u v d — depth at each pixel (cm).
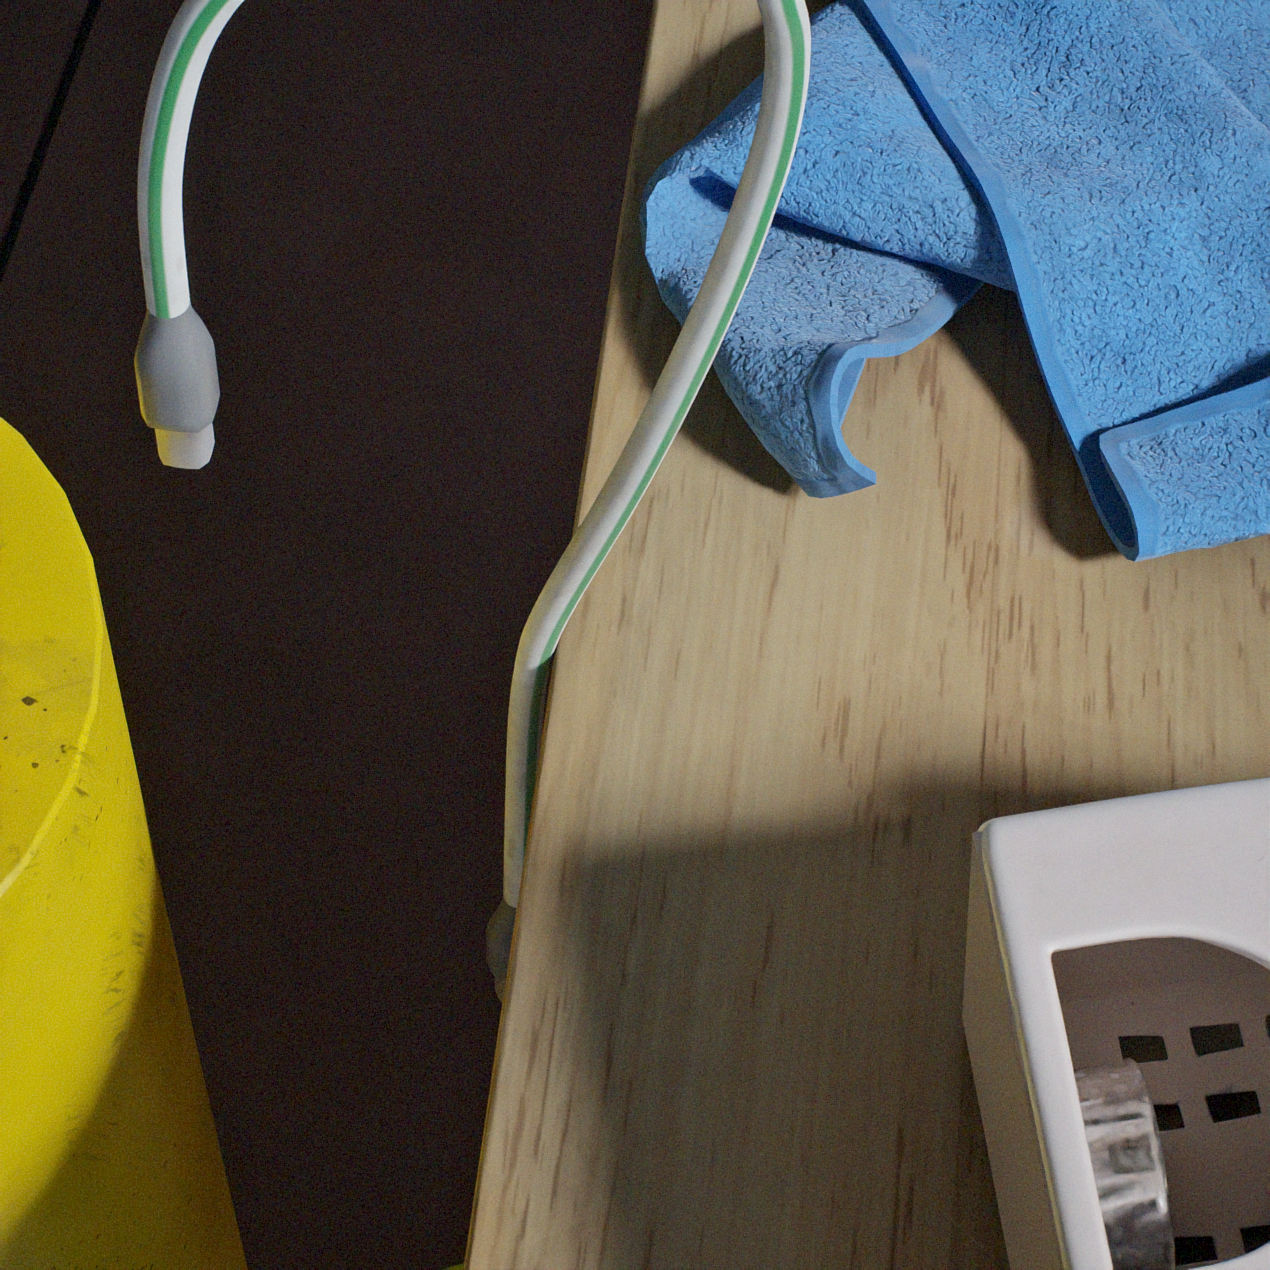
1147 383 59.0
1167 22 63.0
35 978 55.5
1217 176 60.7
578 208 162.9
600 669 56.5
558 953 53.3
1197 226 60.1
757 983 52.9
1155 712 56.0
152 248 45.5
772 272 60.6
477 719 145.1
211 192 163.7
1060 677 56.4
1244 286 59.7
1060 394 58.9
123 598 149.1
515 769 59.8
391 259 161.0
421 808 142.5
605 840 54.5
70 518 57.6
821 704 56.1
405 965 137.9
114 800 57.3
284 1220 131.0
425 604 148.8
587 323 158.5
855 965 53.1
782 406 57.6
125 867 58.6
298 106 167.2
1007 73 62.7
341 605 148.8
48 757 54.6
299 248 161.4
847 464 57.1
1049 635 56.9
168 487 152.8
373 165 164.7
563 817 54.8
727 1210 50.6
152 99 43.5
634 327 61.0
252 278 160.3
